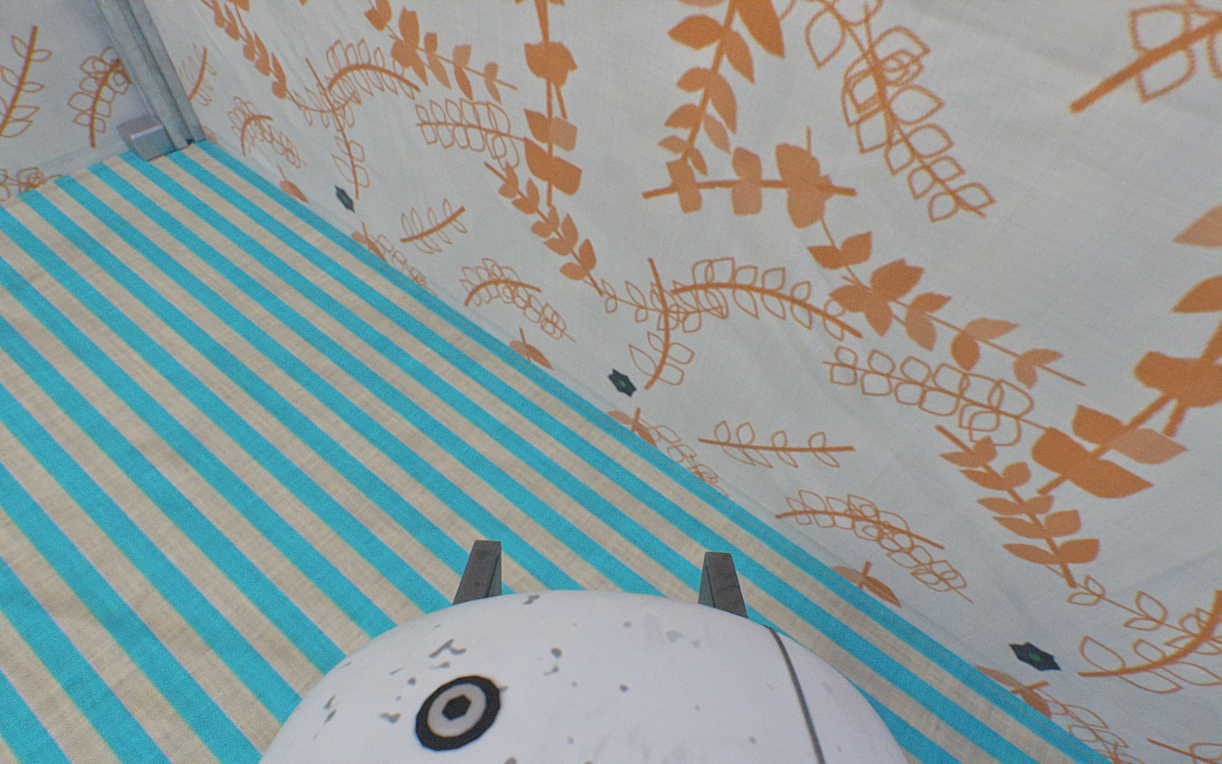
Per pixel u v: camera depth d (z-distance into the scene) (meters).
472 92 0.225
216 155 0.396
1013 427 0.174
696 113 0.174
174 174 0.381
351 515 0.263
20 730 0.207
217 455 0.273
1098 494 0.171
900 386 0.189
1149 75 0.113
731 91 0.164
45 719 0.209
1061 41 0.118
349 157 0.307
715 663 0.061
